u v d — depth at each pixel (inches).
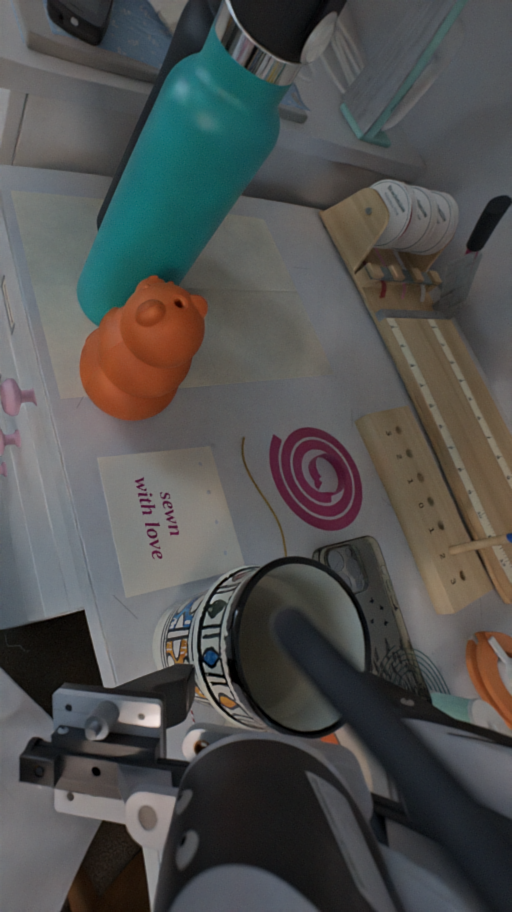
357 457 18.25
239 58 8.71
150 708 6.69
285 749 5.11
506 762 5.65
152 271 13.05
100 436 14.19
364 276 22.28
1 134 18.16
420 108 26.77
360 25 29.76
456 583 16.74
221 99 9.29
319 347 19.96
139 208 11.67
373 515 17.38
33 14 15.93
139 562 13.08
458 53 25.55
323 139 22.42
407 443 18.66
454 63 25.63
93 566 12.57
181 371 12.62
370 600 15.24
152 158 10.67
